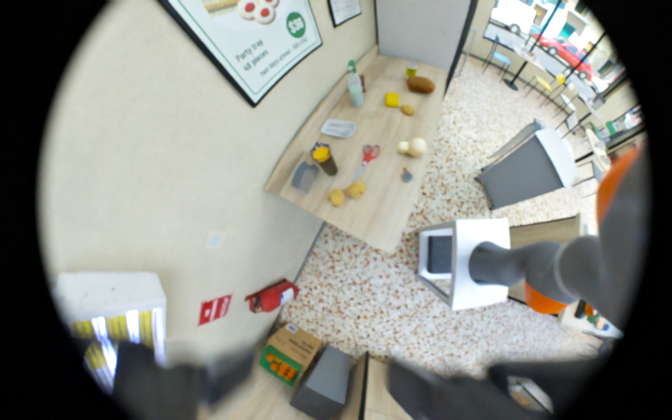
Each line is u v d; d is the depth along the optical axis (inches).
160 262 8.84
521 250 11.66
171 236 10.12
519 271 11.37
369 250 53.23
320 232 58.15
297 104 20.93
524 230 28.83
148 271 7.29
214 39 5.99
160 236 8.80
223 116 11.83
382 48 30.89
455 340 35.13
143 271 6.68
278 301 31.14
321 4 11.54
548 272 5.33
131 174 5.06
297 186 23.44
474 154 53.42
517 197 30.88
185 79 6.35
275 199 26.61
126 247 5.03
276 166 23.43
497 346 27.52
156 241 8.35
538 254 8.45
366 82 28.80
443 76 25.66
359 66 27.56
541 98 48.26
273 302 29.29
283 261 38.73
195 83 7.37
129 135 4.01
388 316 44.80
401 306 44.99
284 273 42.08
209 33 5.24
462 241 22.67
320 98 24.96
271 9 7.66
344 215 21.61
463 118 59.06
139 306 3.85
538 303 5.78
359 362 38.70
